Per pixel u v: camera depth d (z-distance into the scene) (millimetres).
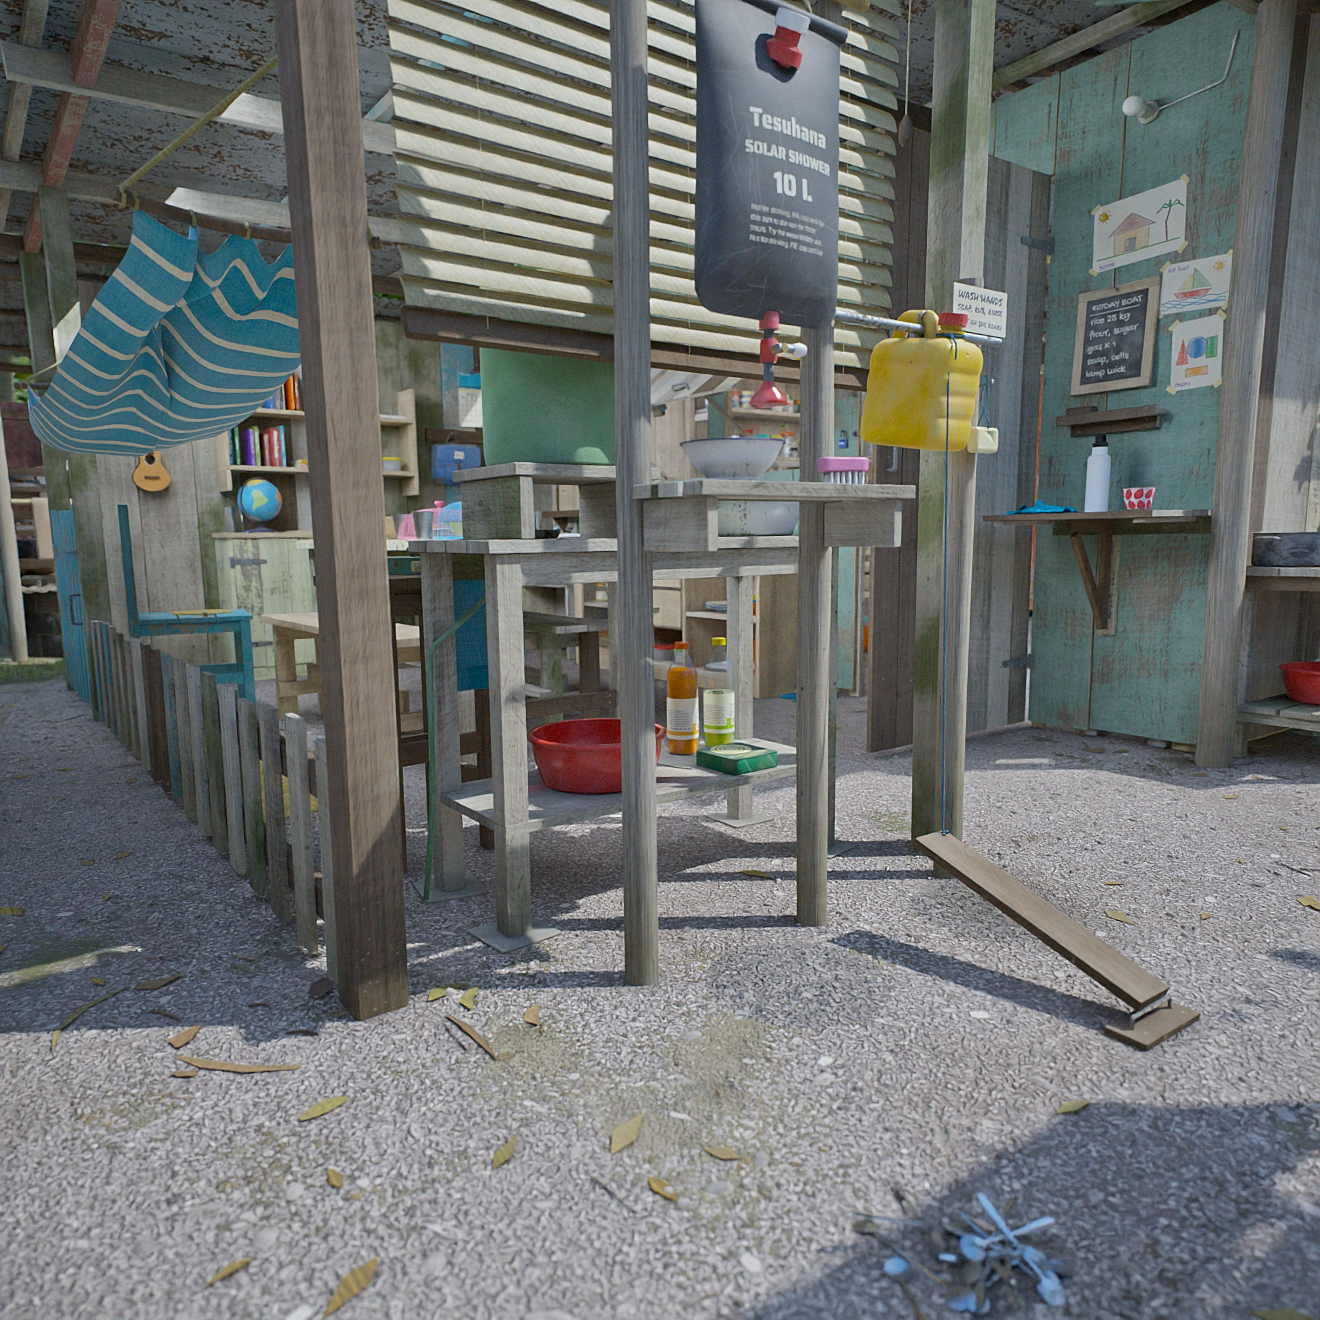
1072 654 3680
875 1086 1371
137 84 3166
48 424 2664
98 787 3094
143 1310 1006
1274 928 1909
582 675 3791
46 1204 1167
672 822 2624
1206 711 3172
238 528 5543
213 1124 1309
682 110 1824
